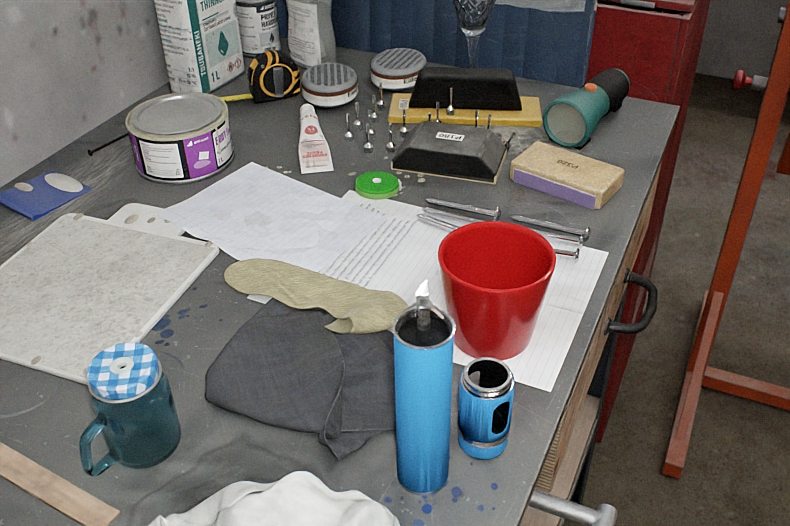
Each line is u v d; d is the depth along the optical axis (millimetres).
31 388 658
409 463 550
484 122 1020
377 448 604
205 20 1062
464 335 663
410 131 974
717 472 1667
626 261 914
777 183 2597
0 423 627
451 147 907
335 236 826
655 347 1979
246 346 659
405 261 791
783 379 1882
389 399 639
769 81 1397
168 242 816
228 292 757
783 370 1906
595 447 1729
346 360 664
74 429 622
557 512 597
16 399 648
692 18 1178
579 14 1107
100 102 1040
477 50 1189
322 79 1052
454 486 574
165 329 716
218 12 1080
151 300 741
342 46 1297
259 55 1068
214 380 630
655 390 1862
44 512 559
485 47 1179
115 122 1048
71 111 998
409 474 558
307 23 1126
